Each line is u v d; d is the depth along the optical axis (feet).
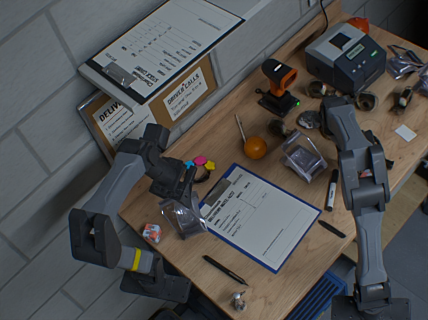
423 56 5.601
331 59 5.238
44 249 4.702
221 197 5.030
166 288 4.572
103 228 3.354
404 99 5.083
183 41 3.824
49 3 3.450
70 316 5.543
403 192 7.227
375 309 3.908
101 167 4.718
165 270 6.289
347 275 7.406
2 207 4.076
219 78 5.315
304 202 4.832
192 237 4.753
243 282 4.470
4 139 3.762
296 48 5.960
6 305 4.686
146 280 4.387
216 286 4.534
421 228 7.584
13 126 3.765
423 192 7.163
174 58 3.734
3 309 4.682
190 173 4.377
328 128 3.991
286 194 4.913
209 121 5.464
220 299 4.457
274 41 5.683
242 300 4.303
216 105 5.474
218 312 7.331
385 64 5.440
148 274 4.215
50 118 3.993
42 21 3.486
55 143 4.163
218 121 5.583
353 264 6.900
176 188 4.368
